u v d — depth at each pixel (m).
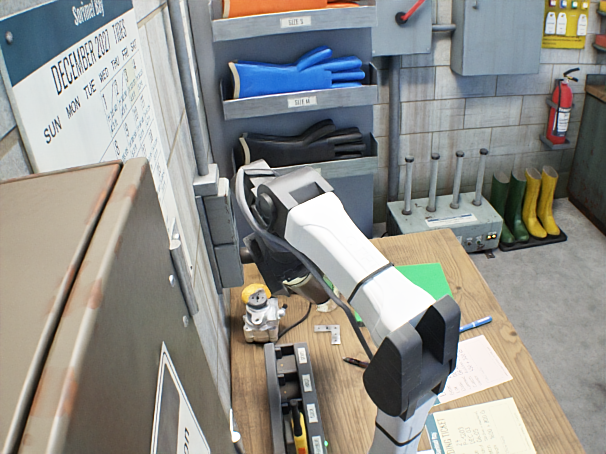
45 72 0.260
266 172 0.622
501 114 2.629
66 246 0.140
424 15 2.098
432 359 0.475
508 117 2.644
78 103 0.316
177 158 0.731
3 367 0.098
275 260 0.697
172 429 0.166
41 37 0.254
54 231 0.149
